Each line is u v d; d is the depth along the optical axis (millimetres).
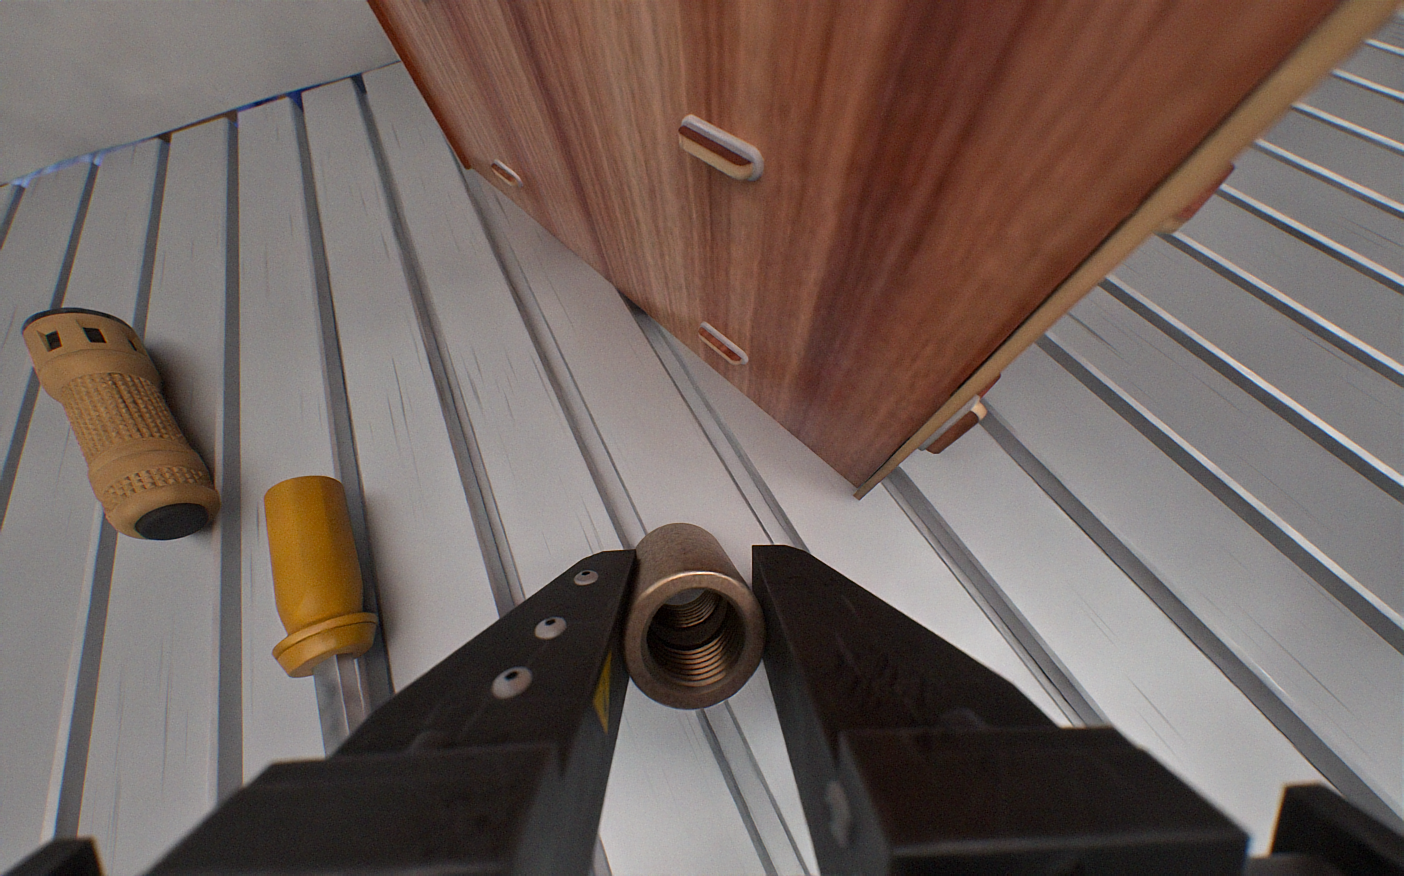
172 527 153
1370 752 113
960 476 154
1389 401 155
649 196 129
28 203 284
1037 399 166
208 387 199
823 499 154
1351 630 125
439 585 150
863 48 60
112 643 149
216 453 183
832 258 90
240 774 136
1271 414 156
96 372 174
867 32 58
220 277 235
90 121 295
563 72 119
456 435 182
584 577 101
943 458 158
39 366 172
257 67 312
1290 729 121
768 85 74
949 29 51
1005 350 69
